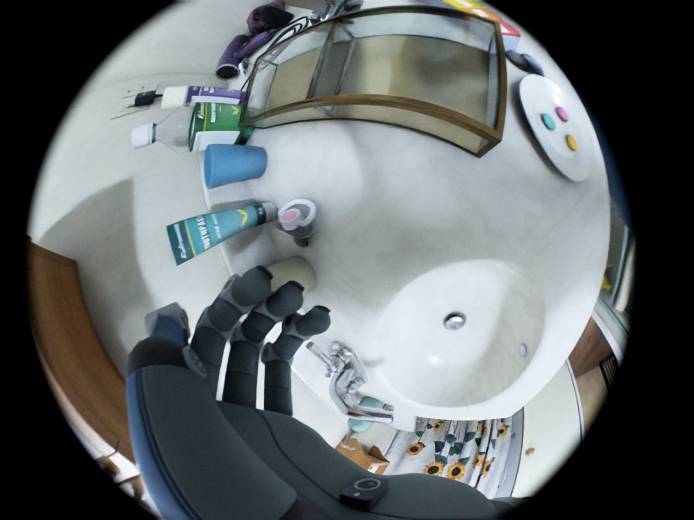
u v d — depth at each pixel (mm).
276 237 252
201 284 186
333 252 193
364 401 319
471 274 193
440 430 488
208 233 144
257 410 60
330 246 191
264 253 265
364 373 267
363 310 203
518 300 104
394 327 270
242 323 114
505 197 56
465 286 213
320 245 200
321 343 318
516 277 96
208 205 190
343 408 173
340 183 147
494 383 114
